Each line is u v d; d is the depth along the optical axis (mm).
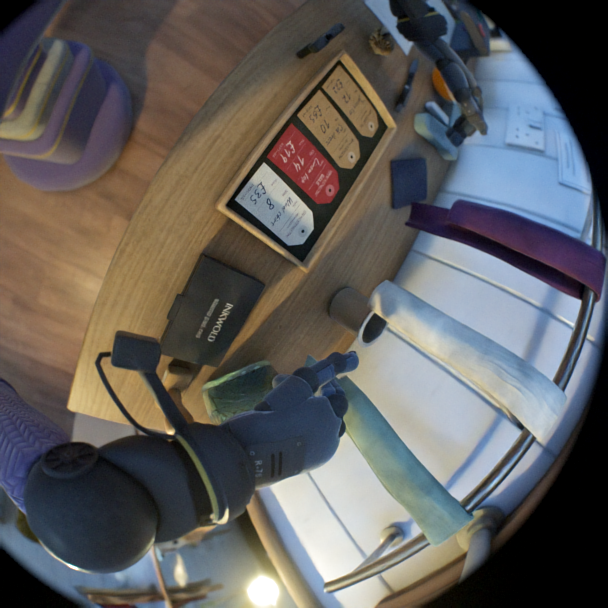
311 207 234
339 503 257
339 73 179
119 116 619
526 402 79
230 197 190
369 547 180
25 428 81
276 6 679
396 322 201
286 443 124
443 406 221
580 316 58
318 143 208
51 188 641
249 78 162
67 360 1034
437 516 89
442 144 258
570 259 70
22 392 958
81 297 962
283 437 125
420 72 215
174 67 716
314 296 293
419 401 251
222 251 222
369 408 189
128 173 851
